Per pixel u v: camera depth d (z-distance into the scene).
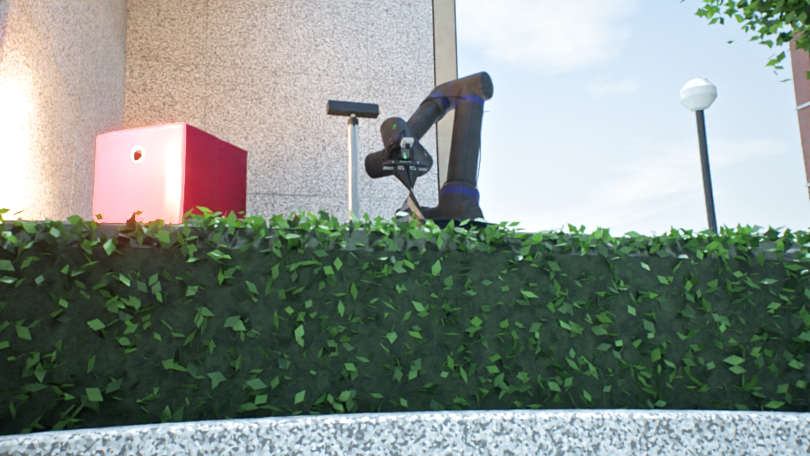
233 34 3.918
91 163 2.775
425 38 4.171
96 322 0.996
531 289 1.163
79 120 2.523
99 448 0.872
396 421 0.953
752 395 1.207
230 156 1.867
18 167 1.776
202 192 1.738
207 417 1.017
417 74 4.114
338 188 3.872
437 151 4.065
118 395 0.998
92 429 0.918
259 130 3.841
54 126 2.145
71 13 2.386
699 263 1.237
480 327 1.112
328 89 3.976
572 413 1.014
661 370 1.182
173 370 1.019
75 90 2.448
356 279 1.102
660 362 1.185
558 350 1.151
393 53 4.107
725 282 1.240
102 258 1.029
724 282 1.240
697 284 1.228
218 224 1.078
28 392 0.977
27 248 1.012
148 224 1.089
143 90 3.749
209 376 1.021
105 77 3.089
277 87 3.912
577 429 1.006
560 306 1.168
